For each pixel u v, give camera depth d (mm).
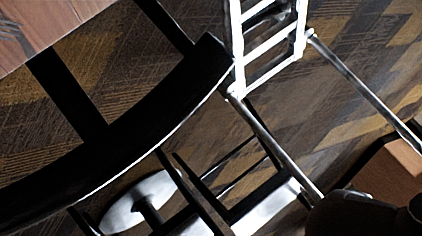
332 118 4439
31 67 1073
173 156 3098
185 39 1029
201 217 2506
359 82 2265
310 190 2113
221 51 992
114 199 3090
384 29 3720
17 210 969
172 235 2493
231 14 1870
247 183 4319
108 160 1032
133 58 2255
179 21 2264
